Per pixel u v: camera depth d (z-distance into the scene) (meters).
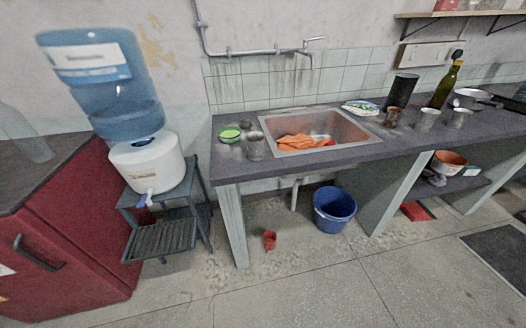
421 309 0.975
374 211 1.207
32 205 0.605
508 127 0.855
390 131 0.852
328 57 1.003
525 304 0.981
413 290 1.043
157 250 0.856
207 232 1.195
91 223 0.824
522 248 1.213
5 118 0.864
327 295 1.035
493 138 0.831
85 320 0.973
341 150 0.739
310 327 0.929
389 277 1.099
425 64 1.114
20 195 0.585
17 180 0.643
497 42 1.185
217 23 0.825
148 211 1.323
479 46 1.175
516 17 1.112
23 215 0.577
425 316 0.952
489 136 0.815
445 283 1.067
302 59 0.981
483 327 0.913
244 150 0.757
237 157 0.719
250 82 0.993
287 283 1.087
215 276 1.126
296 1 0.839
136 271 1.088
